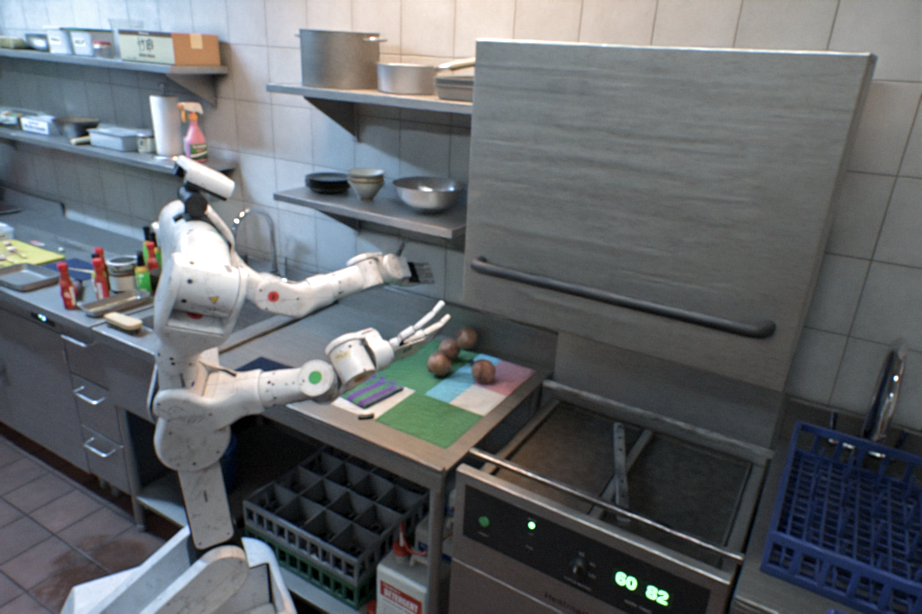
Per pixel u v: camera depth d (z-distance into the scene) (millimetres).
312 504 2210
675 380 1834
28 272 2689
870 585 1270
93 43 2556
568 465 1760
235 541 1683
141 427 2511
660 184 1116
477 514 1583
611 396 1957
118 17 2743
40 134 2987
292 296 1726
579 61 1127
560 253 1255
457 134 2048
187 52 2341
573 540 1449
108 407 2426
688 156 1079
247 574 1679
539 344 2092
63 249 2941
